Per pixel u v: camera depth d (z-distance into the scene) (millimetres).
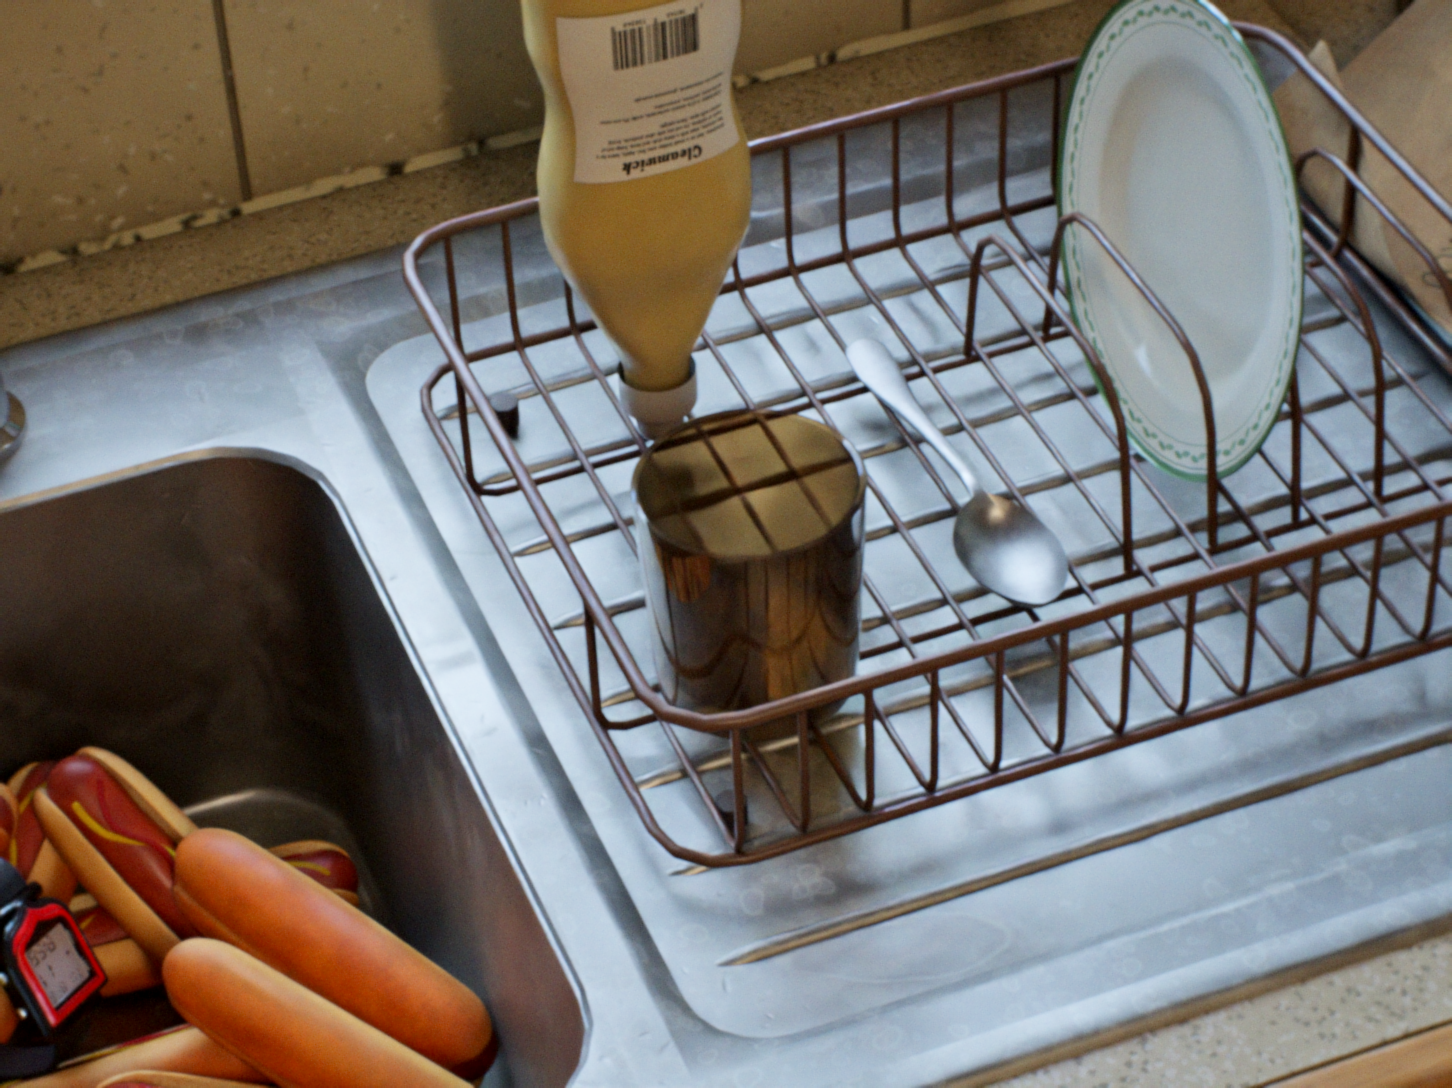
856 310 1423
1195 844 1188
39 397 1401
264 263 1464
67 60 1417
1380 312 1402
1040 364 1390
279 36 1445
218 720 1446
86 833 1340
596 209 1249
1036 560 1270
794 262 1417
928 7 1553
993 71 1540
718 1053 1123
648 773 1226
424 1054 1270
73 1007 1285
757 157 1494
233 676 1434
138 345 1423
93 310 1447
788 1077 1114
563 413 1384
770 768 1228
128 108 1441
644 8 1199
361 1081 1244
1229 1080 1105
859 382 1388
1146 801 1205
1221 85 1237
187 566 1398
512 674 1271
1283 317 1217
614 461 1341
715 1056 1122
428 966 1278
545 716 1254
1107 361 1343
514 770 1225
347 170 1495
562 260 1272
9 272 1467
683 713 1135
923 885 1182
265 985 1258
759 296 1434
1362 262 1401
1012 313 1392
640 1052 1125
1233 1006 1128
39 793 1339
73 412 1392
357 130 1487
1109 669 1256
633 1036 1130
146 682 1422
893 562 1306
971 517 1280
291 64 1455
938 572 1300
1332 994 1130
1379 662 1227
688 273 1280
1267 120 1207
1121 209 1332
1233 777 1211
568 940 1163
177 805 1463
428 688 1263
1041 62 1544
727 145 1254
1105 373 1244
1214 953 1142
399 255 1456
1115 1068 1112
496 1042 1279
